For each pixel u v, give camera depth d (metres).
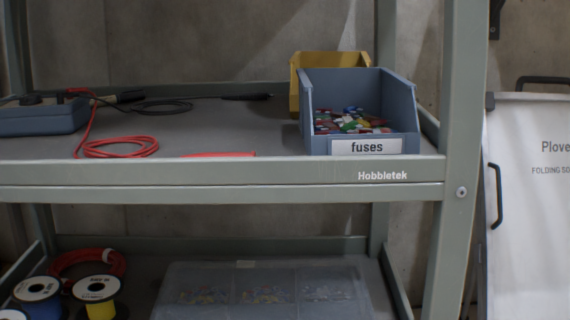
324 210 1.000
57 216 1.022
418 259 1.029
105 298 0.723
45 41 0.913
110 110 0.785
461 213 0.466
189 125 0.674
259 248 0.962
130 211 1.013
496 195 0.784
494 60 0.902
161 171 0.463
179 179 0.465
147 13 0.895
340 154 0.485
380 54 0.827
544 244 0.768
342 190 0.464
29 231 1.036
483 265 0.769
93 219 1.021
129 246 0.970
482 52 0.420
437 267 0.484
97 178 0.467
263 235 1.020
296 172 0.460
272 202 0.469
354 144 0.482
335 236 0.955
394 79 0.555
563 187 0.781
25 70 0.854
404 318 0.721
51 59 0.923
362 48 0.905
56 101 0.674
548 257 0.764
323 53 0.817
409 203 0.992
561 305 0.750
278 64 0.918
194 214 1.010
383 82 0.622
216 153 0.509
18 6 0.814
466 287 1.048
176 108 0.781
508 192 0.784
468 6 0.409
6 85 0.940
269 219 1.009
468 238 0.474
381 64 0.831
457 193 0.458
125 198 0.472
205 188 0.467
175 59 0.919
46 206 0.939
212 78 0.928
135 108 0.777
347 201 0.467
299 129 0.640
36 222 0.937
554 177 0.785
